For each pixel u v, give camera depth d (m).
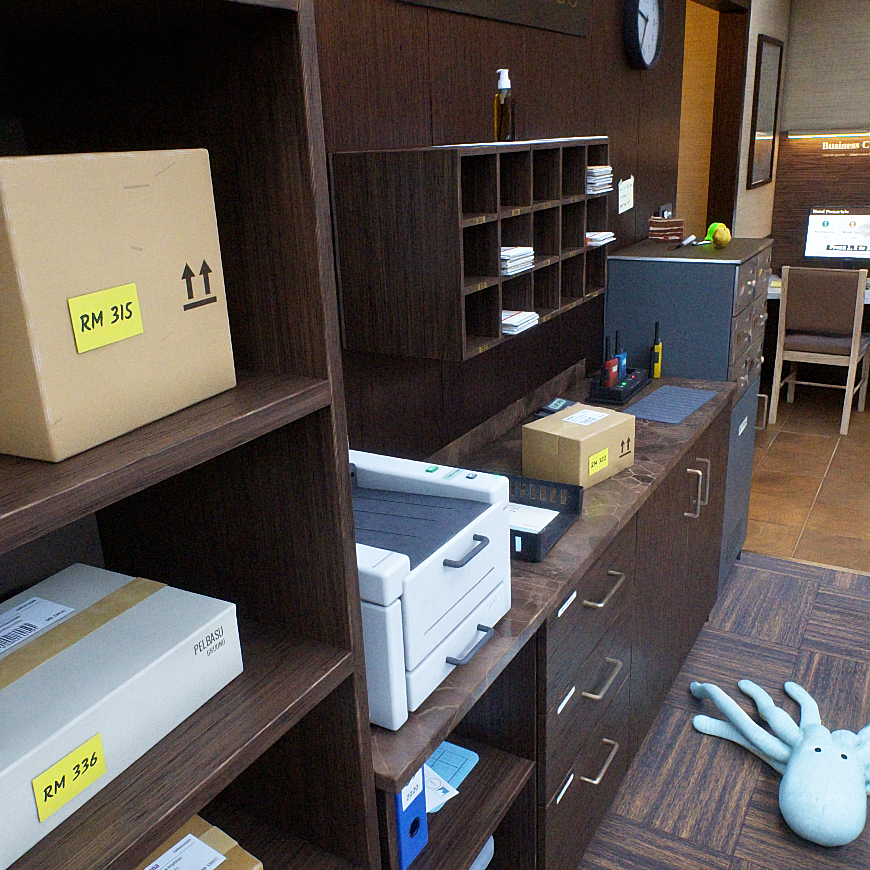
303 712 0.963
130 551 1.202
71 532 1.186
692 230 4.818
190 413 0.826
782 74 5.146
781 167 5.364
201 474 1.076
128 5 0.727
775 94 4.986
